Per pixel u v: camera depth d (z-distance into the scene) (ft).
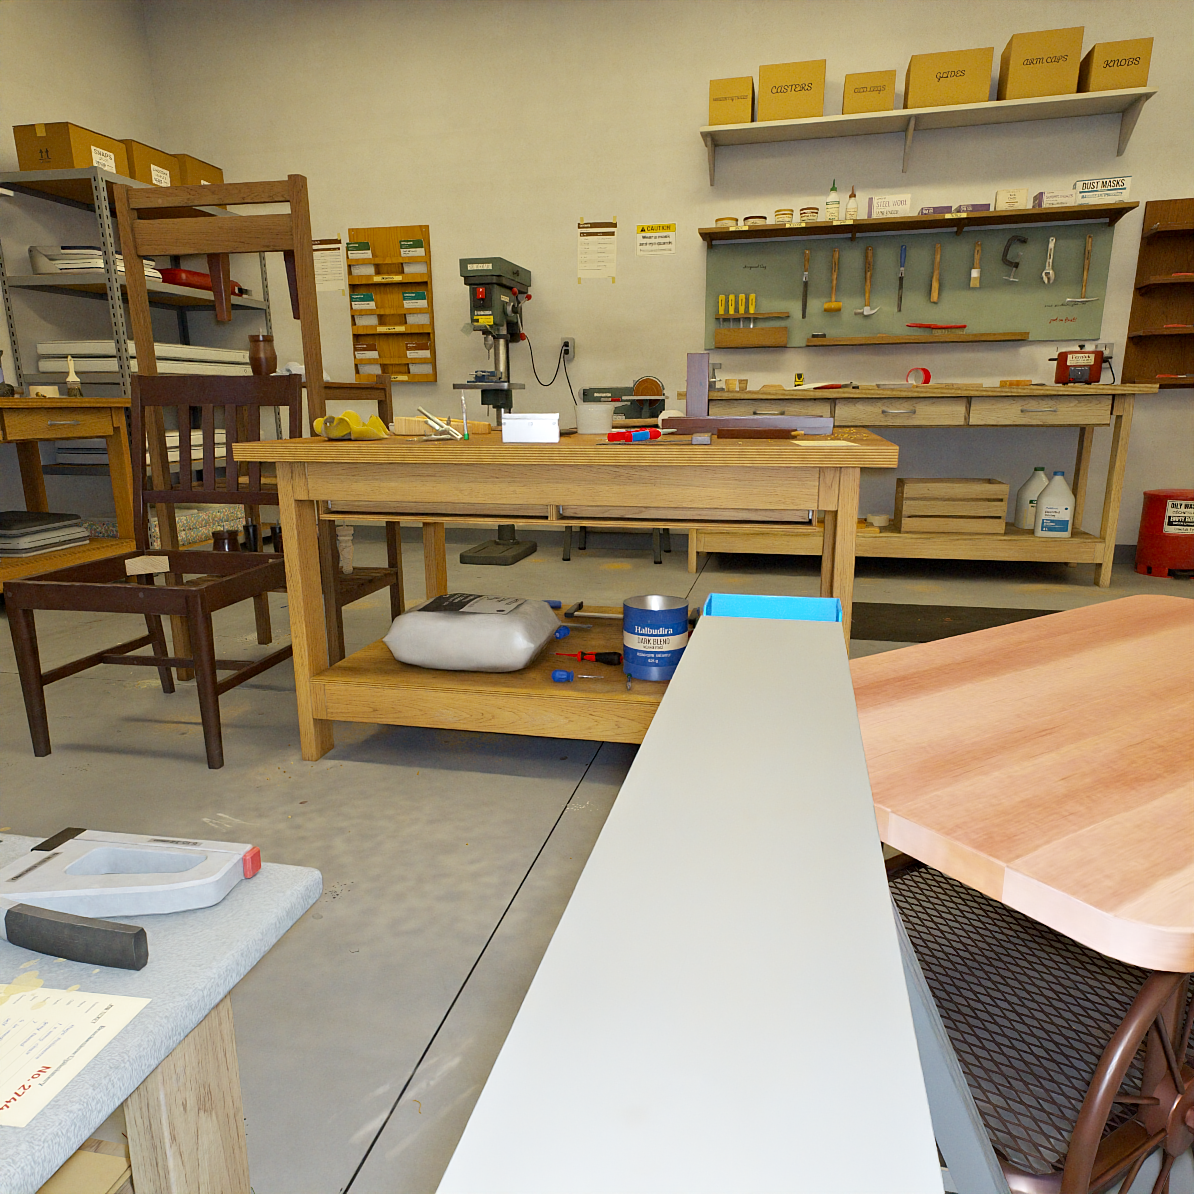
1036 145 13.805
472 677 6.830
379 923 4.848
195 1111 2.376
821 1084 0.638
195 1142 2.384
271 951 4.619
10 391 11.990
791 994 0.732
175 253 8.057
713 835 0.996
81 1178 2.597
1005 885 2.467
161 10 16.387
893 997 0.729
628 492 5.950
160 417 8.515
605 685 6.614
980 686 3.954
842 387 13.564
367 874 5.346
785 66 13.558
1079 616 5.181
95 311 15.571
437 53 15.468
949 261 14.357
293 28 15.925
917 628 10.800
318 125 16.213
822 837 0.990
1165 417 14.245
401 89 15.740
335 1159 3.369
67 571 7.370
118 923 2.130
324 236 16.657
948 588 13.109
